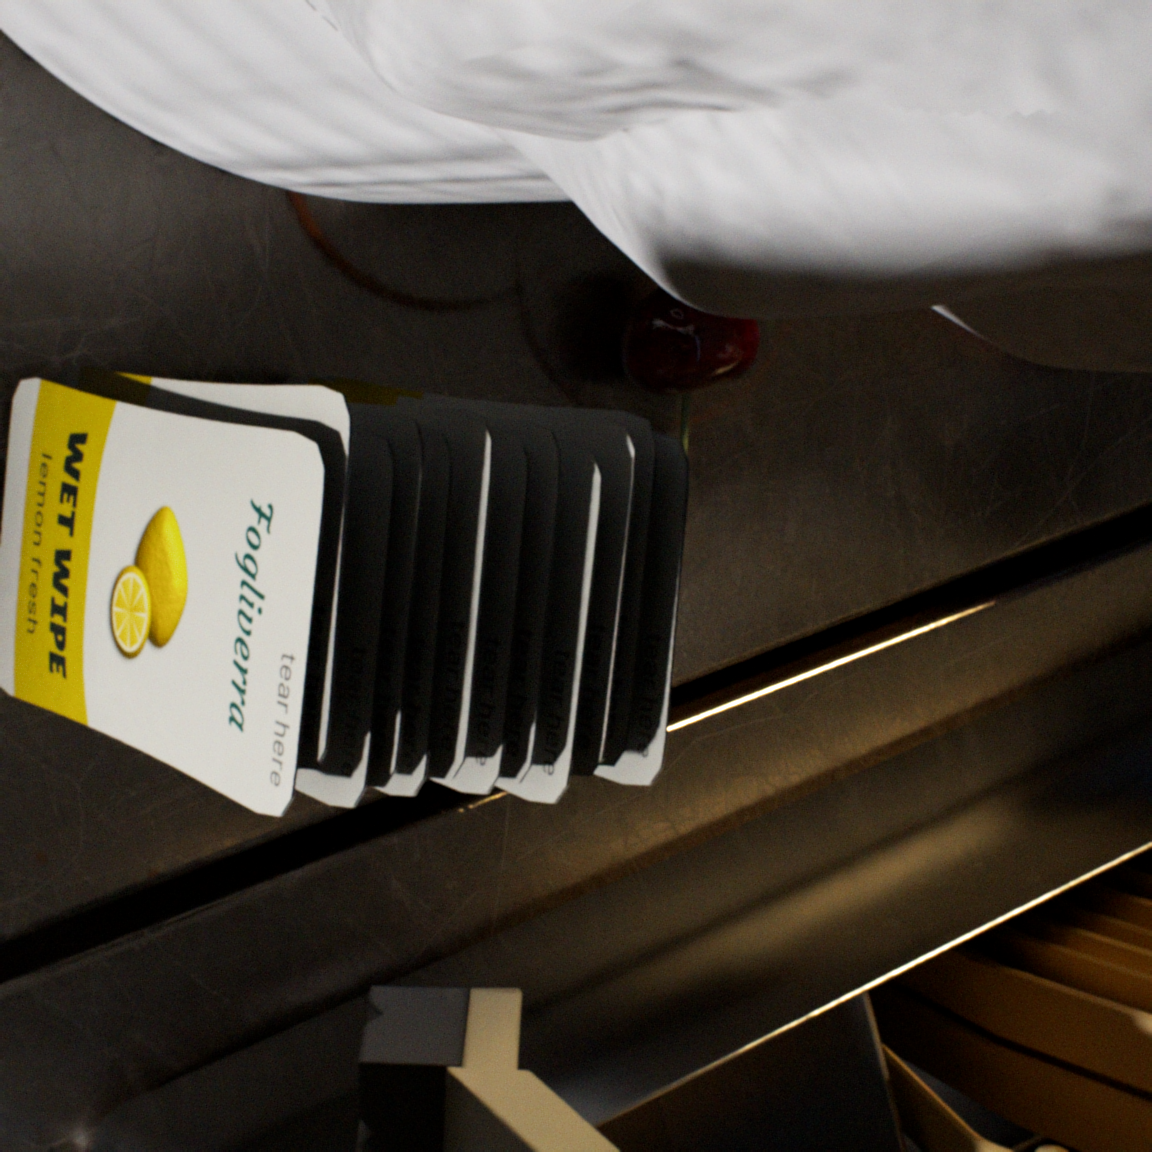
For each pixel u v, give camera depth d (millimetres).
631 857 481
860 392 495
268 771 330
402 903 455
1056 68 222
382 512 328
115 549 365
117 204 410
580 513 344
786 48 229
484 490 333
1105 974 446
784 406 486
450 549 339
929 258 253
